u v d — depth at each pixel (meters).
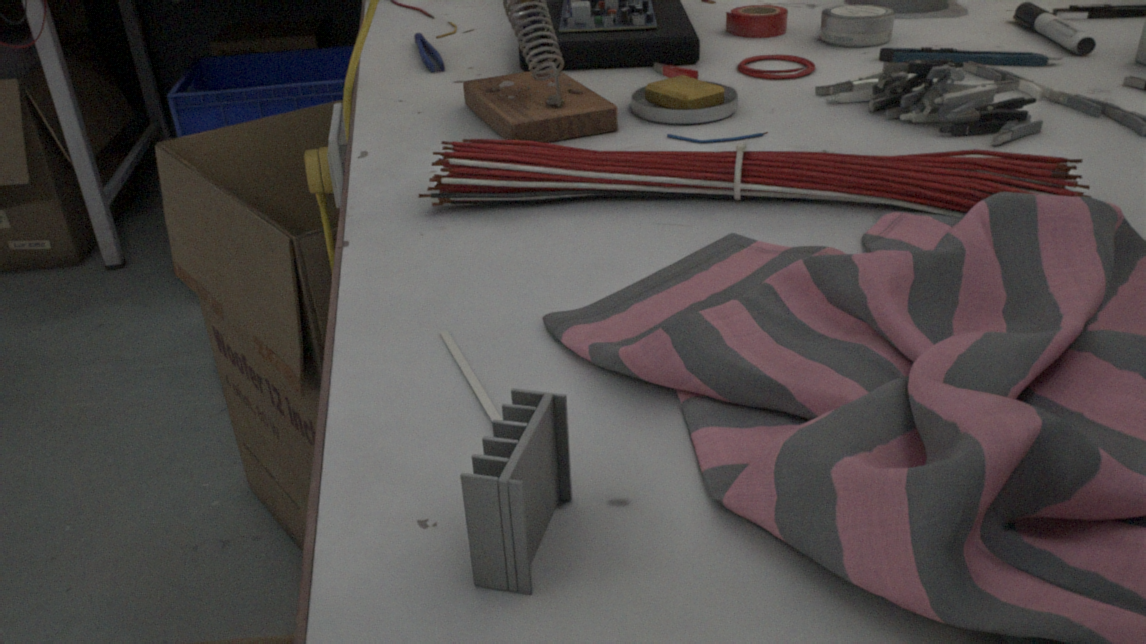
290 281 1.074
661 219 0.518
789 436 0.301
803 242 0.484
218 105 2.390
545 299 0.442
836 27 0.825
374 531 0.307
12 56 2.302
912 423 0.323
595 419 0.356
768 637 0.262
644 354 0.358
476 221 0.526
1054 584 0.265
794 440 0.297
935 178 0.494
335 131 0.812
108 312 2.265
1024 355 0.332
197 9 3.018
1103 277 0.377
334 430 0.357
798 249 0.460
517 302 0.441
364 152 0.637
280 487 1.483
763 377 0.347
